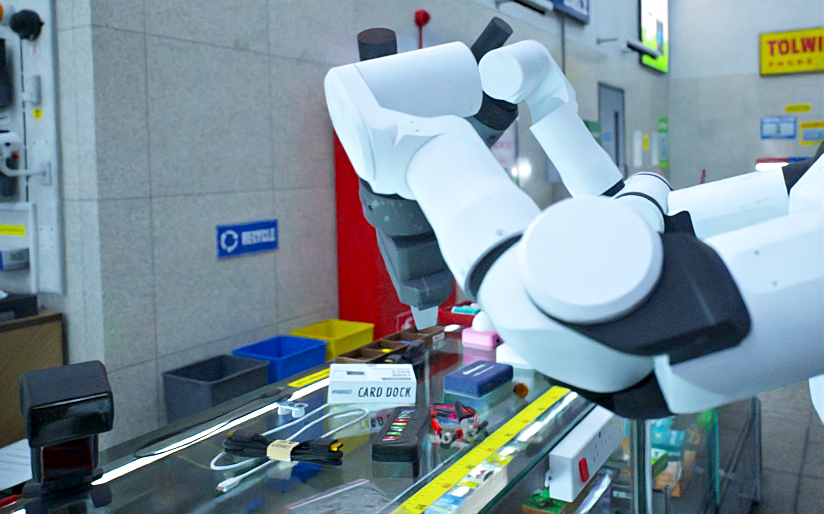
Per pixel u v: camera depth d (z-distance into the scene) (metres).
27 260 2.491
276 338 2.981
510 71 0.868
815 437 3.102
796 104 8.693
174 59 2.583
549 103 0.955
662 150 9.135
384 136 0.485
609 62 7.184
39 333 2.337
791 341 0.346
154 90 2.509
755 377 0.353
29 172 2.369
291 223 3.113
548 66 0.947
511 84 0.873
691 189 0.889
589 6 6.476
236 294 2.834
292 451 0.795
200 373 2.632
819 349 0.349
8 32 2.516
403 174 0.495
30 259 2.469
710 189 0.861
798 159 8.520
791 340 0.346
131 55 2.430
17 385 2.275
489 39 0.916
